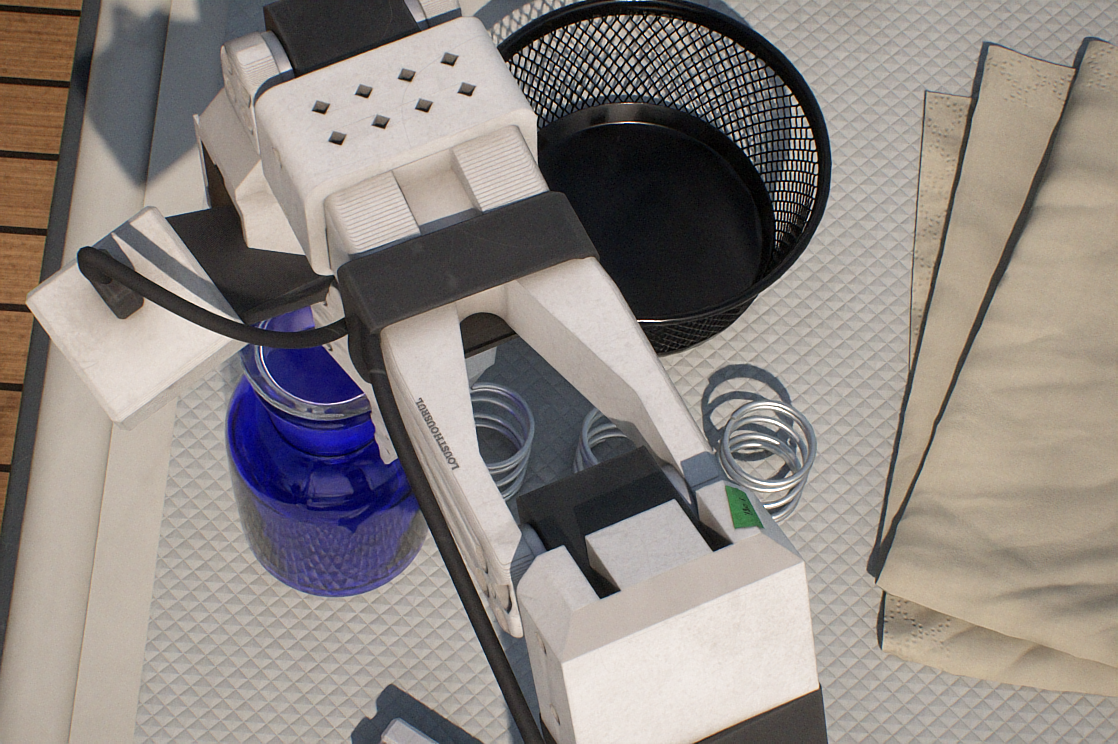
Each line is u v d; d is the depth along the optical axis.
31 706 0.881
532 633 0.612
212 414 0.923
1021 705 0.891
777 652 0.621
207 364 0.703
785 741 0.636
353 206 0.665
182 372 0.697
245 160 0.704
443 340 0.653
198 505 0.910
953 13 0.996
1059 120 0.974
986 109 0.972
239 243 0.717
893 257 0.955
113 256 0.700
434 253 0.659
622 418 0.661
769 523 0.615
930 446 0.922
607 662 0.602
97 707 0.882
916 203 0.964
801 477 0.893
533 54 0.983
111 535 0.906
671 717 0.619
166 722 0.879
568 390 0.931
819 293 0.949
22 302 2.006
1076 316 0.938
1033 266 0.942
